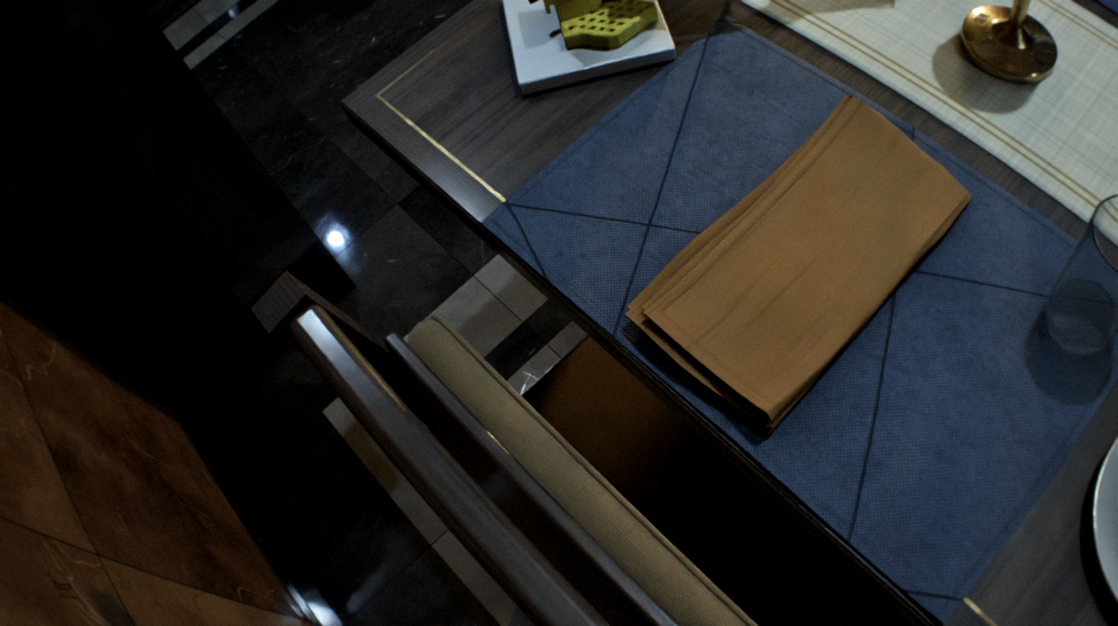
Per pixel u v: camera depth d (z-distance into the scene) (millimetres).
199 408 1451
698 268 562
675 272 575
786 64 664
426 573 1287
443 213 1610
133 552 819
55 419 882
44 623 553
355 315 1539
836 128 595
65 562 662
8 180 903
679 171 633
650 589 463
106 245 1088
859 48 661
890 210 562
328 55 1911
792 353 525
